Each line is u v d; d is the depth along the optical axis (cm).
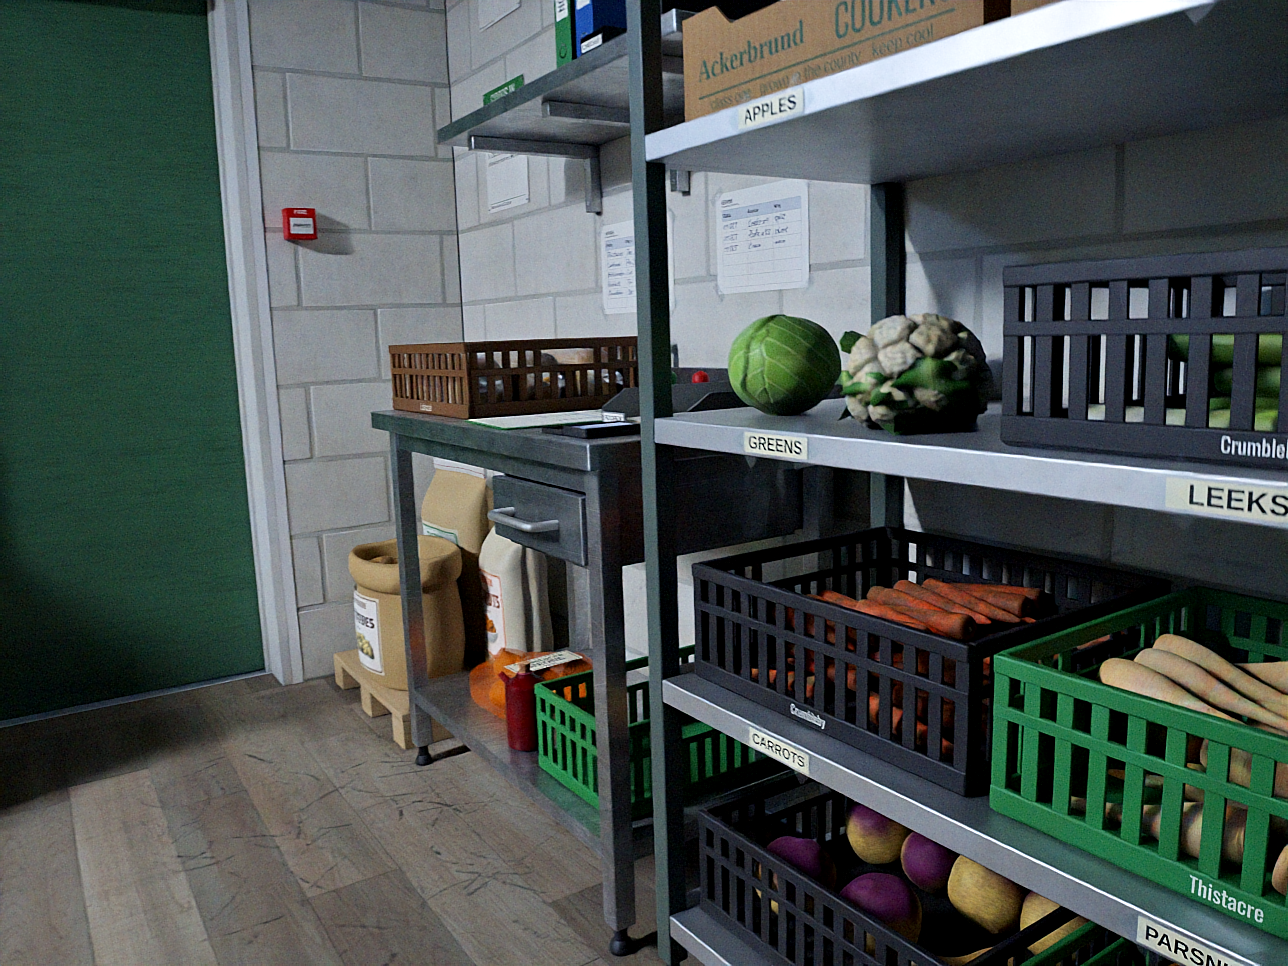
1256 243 112.8
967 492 152.7
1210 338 75.4
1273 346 87.1
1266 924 76.0
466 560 276.1
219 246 284.2
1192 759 104.5
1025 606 131.4
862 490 172.0
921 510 161.0
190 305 281.6
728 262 195.5
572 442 144.9
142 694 286.0
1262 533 115.9
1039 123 110.5
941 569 150.3
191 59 274.1
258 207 272.2
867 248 164.6
